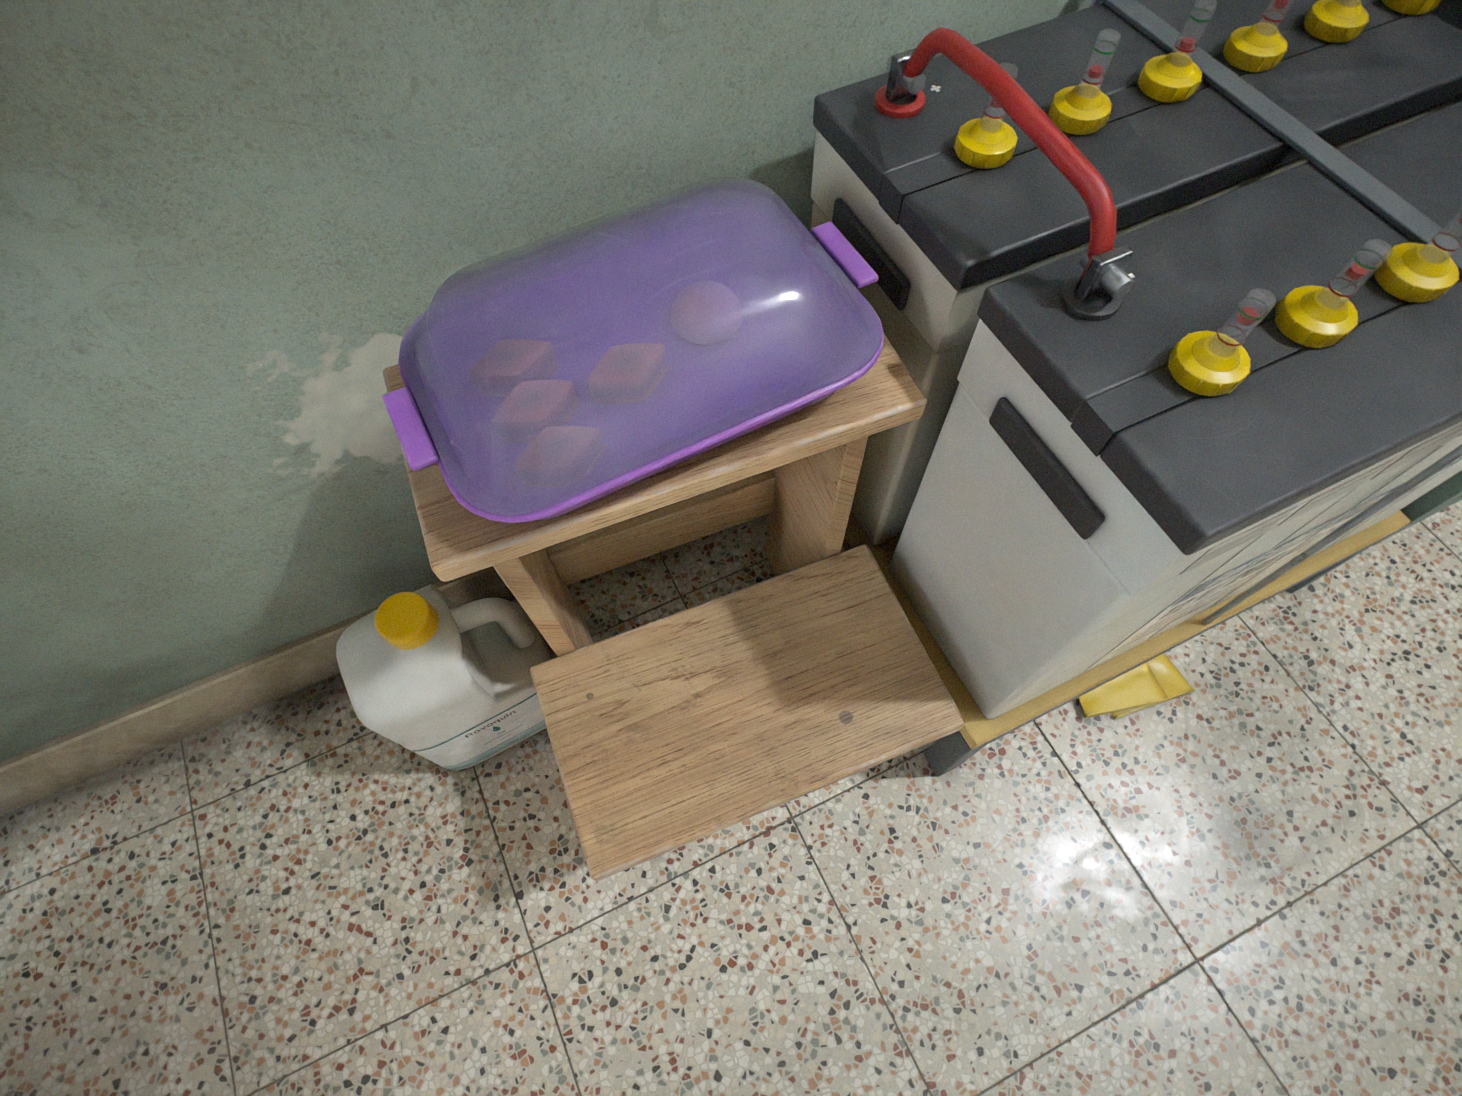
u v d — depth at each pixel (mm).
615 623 913
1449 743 826
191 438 548
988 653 624
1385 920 751
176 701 793
